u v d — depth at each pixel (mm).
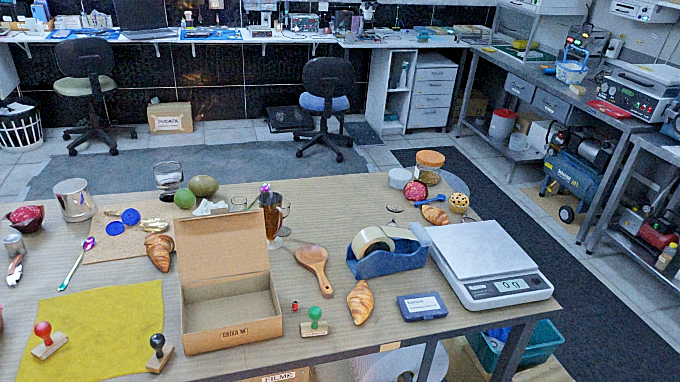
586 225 2765
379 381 1299
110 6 3422
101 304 1030
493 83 4520
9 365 883
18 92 3565
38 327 875
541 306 1122
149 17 3403
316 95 3311
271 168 3440
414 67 3801
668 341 2219
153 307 1032
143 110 3911
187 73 3845
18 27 3187
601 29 3126
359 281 1155
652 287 2557
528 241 2850
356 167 3547
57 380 861
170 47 3698
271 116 4042
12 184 3013
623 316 2339
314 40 3565
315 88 3280
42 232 1236
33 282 1075
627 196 3083
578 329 2242
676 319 2352
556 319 2290
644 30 2916
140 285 1089
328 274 1170
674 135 2323
